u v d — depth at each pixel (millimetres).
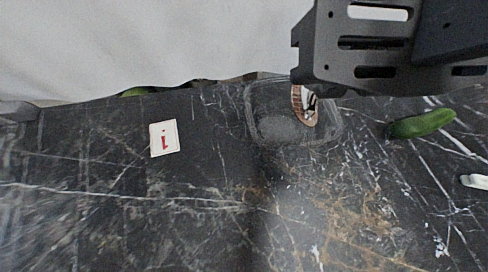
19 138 313
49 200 264
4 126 325
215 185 275
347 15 69
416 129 263
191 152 301
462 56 70
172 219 252
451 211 257
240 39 294
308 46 74
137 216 254
